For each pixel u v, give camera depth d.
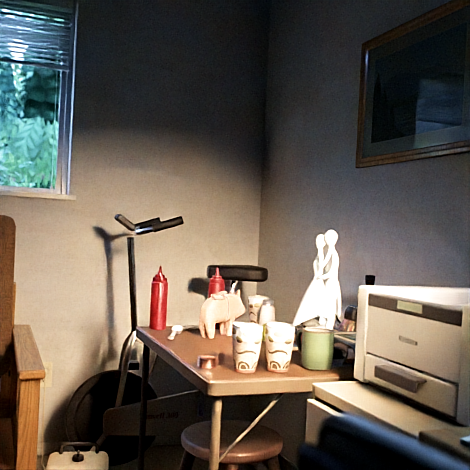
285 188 2.837
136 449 2.477
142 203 2.875
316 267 1.674
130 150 2.848
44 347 2.730
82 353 2.792
